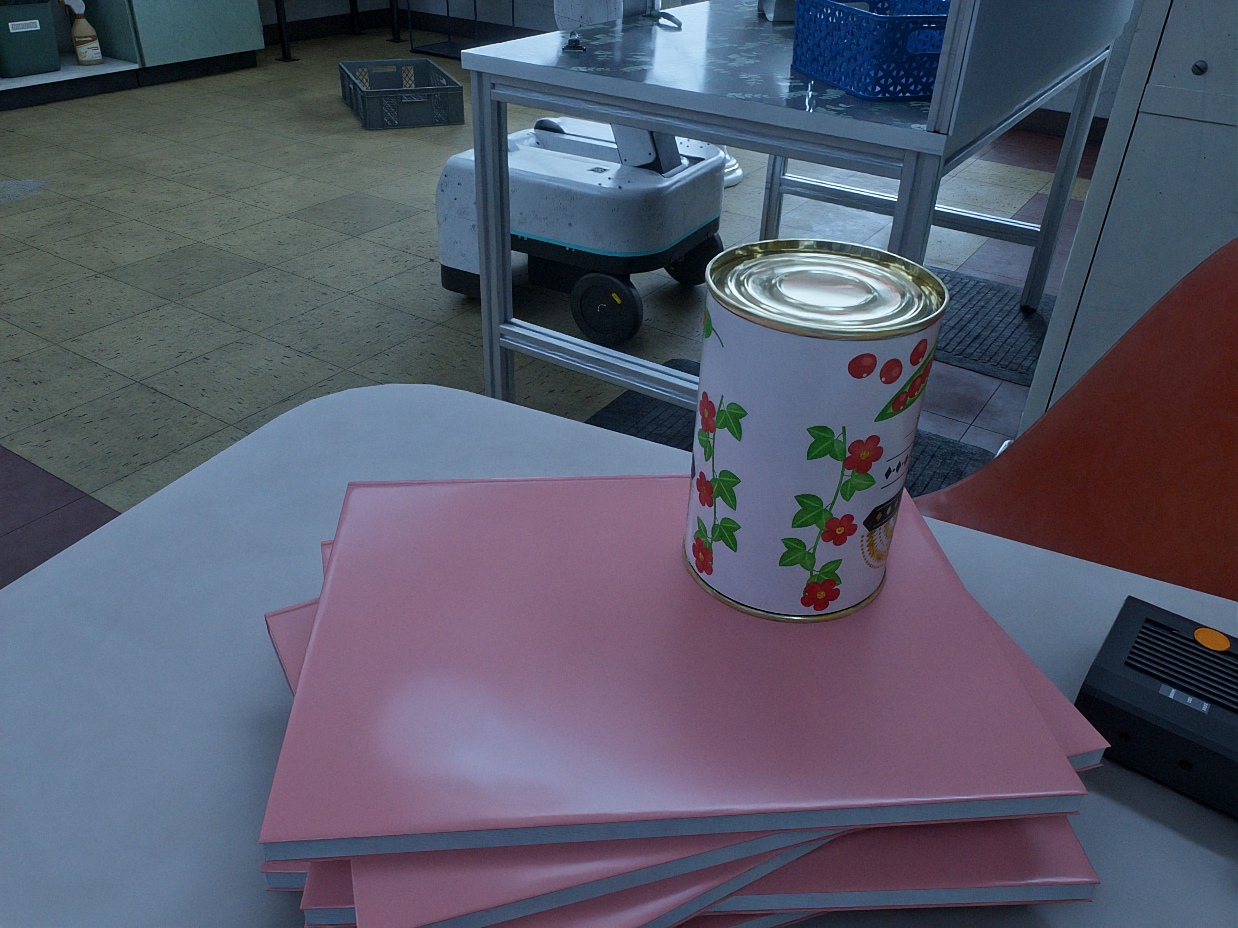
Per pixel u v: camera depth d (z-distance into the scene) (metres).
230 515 0.466
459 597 0.339
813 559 0.320
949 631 0.333
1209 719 0.333
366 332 2.342
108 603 0.411
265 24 5.263
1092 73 2.265
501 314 1.875
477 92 1.664
